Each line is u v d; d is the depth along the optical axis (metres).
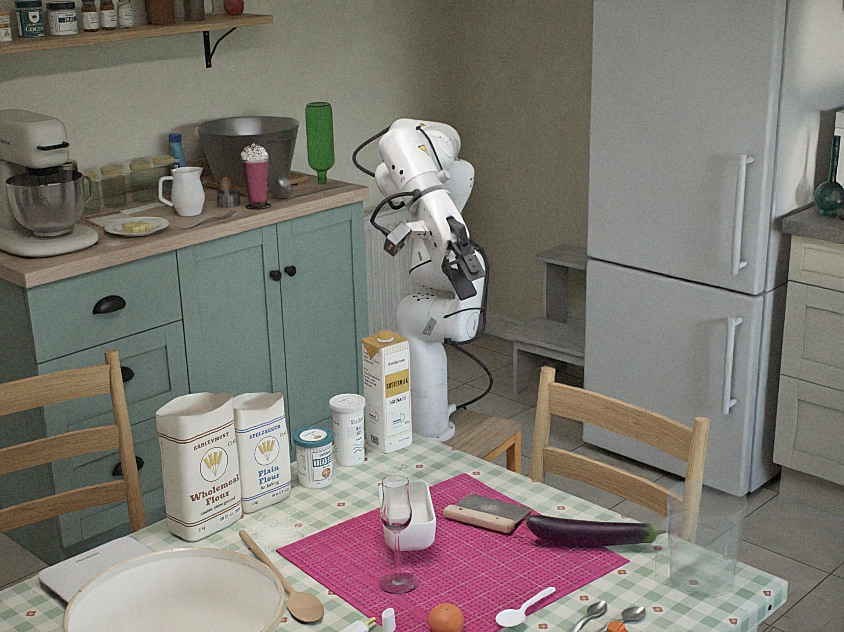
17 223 3.280
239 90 4.072
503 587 1.854
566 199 4.604
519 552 1.950
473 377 4.627
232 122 3.953
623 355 3.758
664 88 3.402
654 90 3.427
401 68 4.602
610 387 3.829
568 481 3.799
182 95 3.912
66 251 3.151
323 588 1.868
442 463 2.266
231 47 4.010
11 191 3.105
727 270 3.411
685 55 3.327
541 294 4.821
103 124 3.726
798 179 3.396
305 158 4.352
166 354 3.411
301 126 4.305
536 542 1.979
